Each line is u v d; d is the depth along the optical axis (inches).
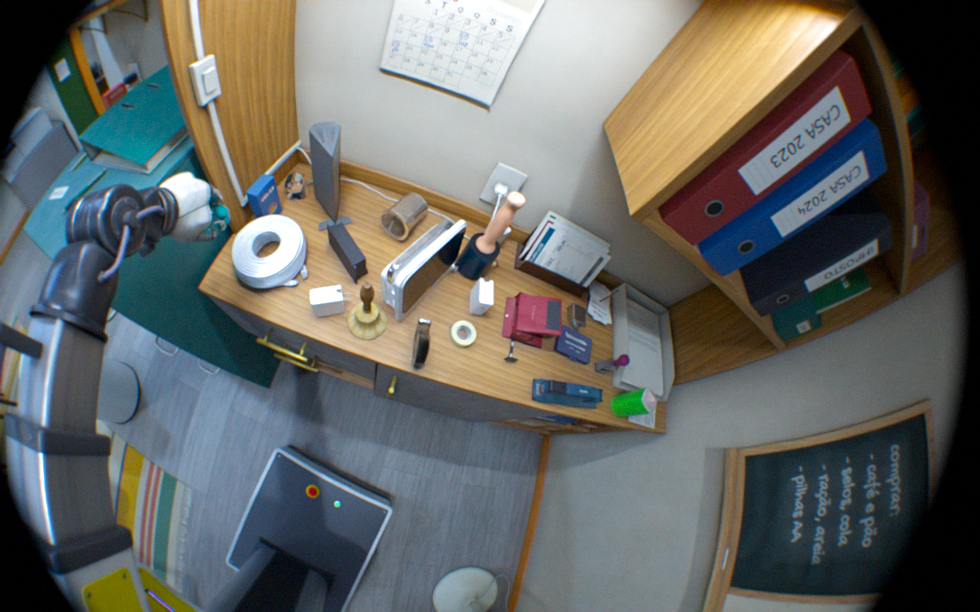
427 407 42.28
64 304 2.27
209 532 25.62
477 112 18.94
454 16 11.94
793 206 7.22
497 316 26.38
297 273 20.96
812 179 5.67
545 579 35.04
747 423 19.64
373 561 35.29
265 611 12.38
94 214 3.12
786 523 10.50
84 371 2.92
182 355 35.10
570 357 26.93
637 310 33.66
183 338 16.89
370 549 29.34
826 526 6.61
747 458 17.83
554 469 48.31
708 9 6.19
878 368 7.05
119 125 6.82
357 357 22.04
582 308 29.32
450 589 35.92
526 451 53.30
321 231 23.15
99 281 3.57
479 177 24.87
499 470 49.92
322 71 16.10
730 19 5.02
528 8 10.77
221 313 22.49
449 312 24.77
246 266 17.39
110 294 4.19
